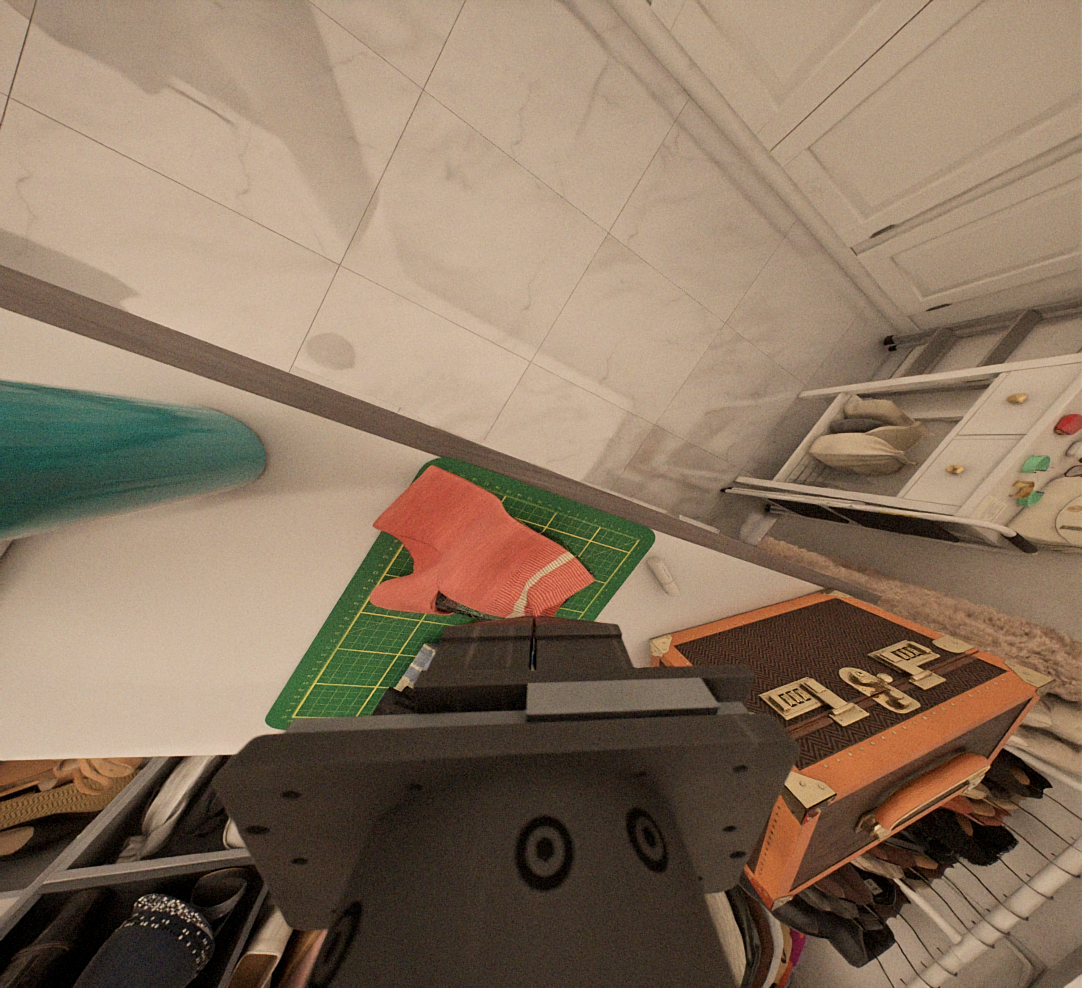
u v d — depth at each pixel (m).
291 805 0.053
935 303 1.328
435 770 0.053
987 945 0.603
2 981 0.455
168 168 0.728
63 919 0.515
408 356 0.994
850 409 1.332
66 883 0.548
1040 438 0.817
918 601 0.758
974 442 0.913
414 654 0.284
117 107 0.679
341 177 0.814
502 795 0.050
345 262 0.873
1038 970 0.680
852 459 1.248
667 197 1.050
